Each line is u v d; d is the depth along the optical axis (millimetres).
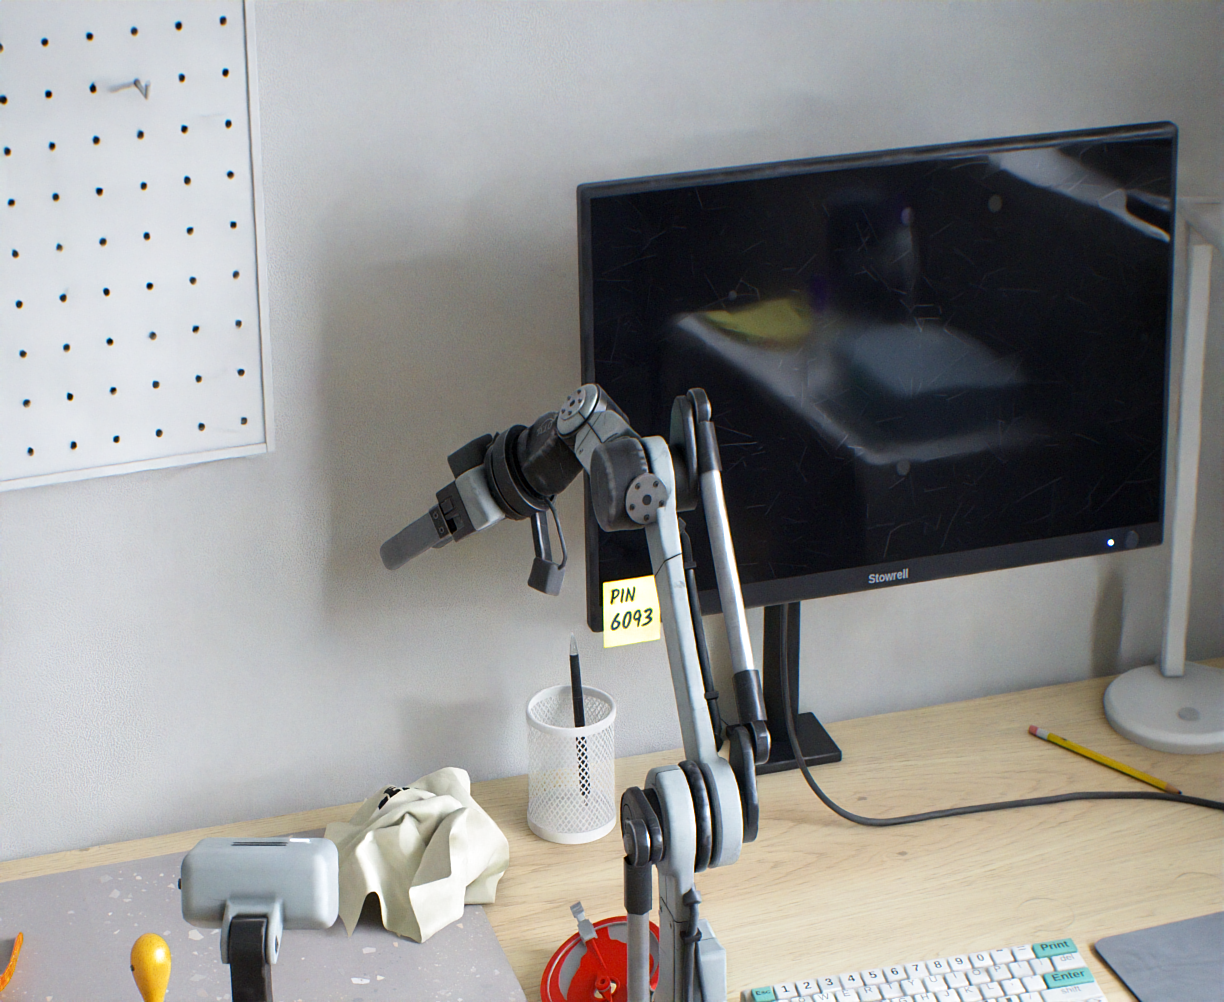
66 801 2646
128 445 2509
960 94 2617
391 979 2424
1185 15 2645
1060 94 2642
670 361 2363
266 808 2701
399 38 2465
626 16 2509
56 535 2550
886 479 2448
